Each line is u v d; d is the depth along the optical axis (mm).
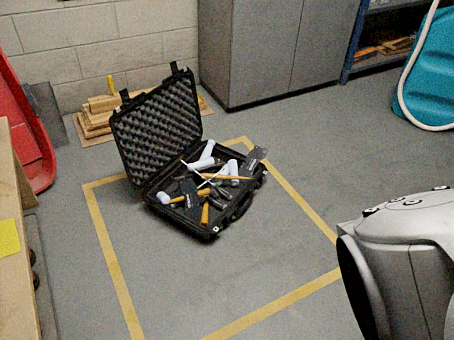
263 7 1858
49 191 1695
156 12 2053
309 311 1302
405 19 3069
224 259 1452
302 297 1341
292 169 1872
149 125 1578
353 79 2629
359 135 2116
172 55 2265
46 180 1686
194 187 1562
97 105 1983
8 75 1581
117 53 2089
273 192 1743
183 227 1541
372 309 152
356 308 199
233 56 1954
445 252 131
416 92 2137
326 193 1750
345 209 1677
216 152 1871
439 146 2064
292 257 1471
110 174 1795
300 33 2081
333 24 2161
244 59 2002
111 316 1263
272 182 1794
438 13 1998
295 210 1661
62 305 1286
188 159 1775
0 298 830
